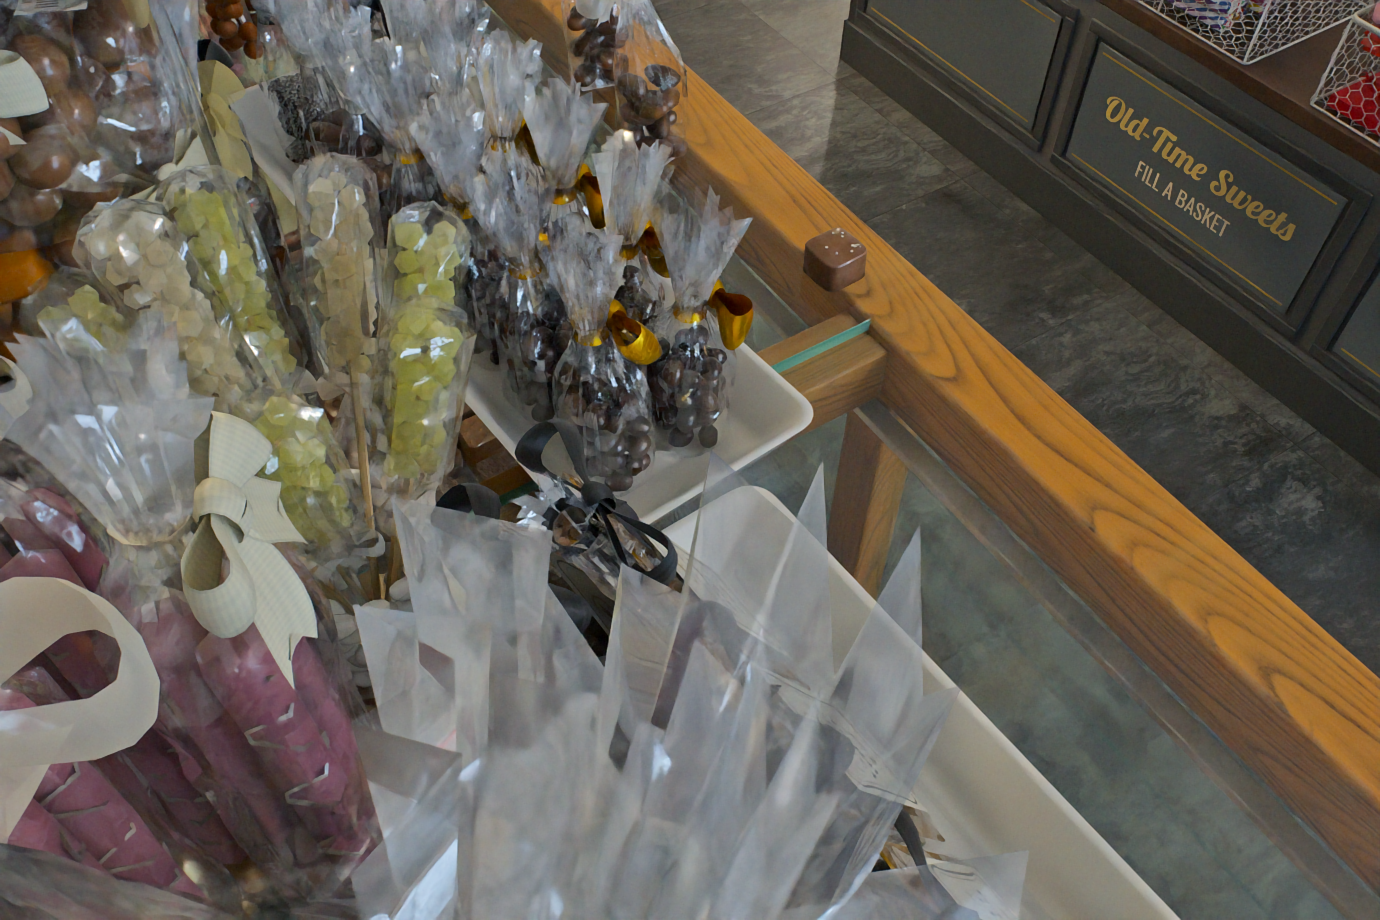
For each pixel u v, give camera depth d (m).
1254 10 1.849
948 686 0.482
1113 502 0.584
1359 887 0.514
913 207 2.286
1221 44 1.817
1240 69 1.776
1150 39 1.891
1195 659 0.546
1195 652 0.544
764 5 2.749
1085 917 0.445
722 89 2.535
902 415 0.678
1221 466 1.880
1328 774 0.503
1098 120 2.049
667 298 0.636
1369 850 0.502
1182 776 1.550
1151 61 1.899
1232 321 1.980
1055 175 2.198
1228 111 1.815
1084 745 1.577
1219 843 1.493
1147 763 1.561
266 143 0.755
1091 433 0.612
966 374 0.639
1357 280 1.749
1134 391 1.982
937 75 2.354
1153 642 0.568
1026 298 2.125
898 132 2.439
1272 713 0.517
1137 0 1.892
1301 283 1.837
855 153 2.394
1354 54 1.693
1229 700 0.538
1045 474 0.595
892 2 2.382
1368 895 0.512
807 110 2.487
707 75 2.568
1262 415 1.948
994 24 2.166
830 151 2.398
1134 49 1.917
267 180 2.009
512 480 0.602
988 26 2.181
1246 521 1.811
